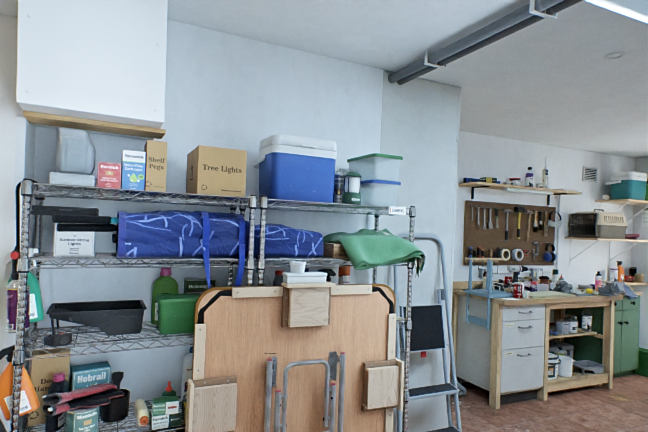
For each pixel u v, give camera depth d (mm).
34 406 1554
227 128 2194
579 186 4829
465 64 2473
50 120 1631
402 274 2675
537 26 2005
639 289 5158
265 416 1791
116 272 1988
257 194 2266
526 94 2971
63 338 1577
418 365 2737
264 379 1842
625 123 3658
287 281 1840
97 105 1558
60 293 1897
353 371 2011
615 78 2635
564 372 4003
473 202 4143
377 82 2571
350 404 2006
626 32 2050
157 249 1669
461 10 1879
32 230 1851
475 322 3745
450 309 2845
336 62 2453
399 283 2666
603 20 1941
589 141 4382
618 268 4994
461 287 4102
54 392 1686
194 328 1727
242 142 2228
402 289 2676
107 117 1618
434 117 2761
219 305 1763
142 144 2026
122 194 1939
